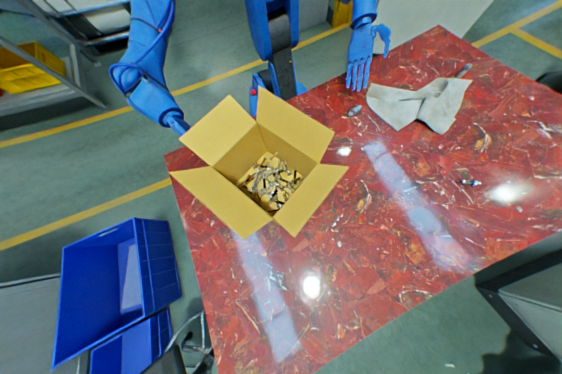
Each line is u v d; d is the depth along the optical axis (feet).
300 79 5.837
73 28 6.187
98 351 3.275
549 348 2.930
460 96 2.067
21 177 5.171
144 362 3.463
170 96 1.651
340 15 6.297
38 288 3.131
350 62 1.941
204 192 1.104
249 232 0.999
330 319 1.422
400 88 2.197
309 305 1.463
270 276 1.558
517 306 2.992
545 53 5.317
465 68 1.967
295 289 1.509
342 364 3.249
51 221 4.655
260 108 1.386
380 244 1.586
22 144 5.574
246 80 6.006
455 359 3.202
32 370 2.831
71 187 4.966
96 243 3.801
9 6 8.012
